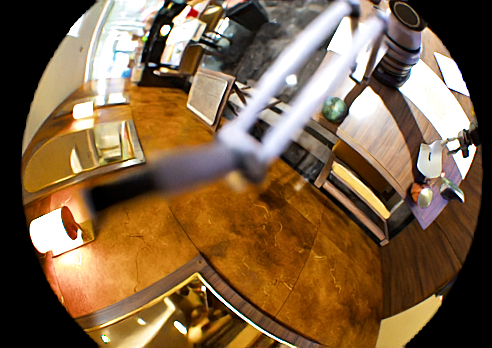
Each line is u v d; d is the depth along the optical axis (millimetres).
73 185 227
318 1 517
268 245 532
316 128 1132
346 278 487
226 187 709
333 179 1148
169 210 460
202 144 937
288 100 1211
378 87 290
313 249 599
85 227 191
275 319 274
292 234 634
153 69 1497
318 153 1183
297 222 721
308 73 1002
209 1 546
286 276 435
